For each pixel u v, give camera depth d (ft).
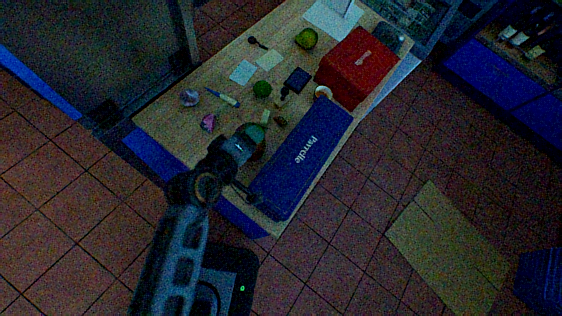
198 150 2.198
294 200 1.805
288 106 2.579
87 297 3.905
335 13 3.269
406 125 6.669
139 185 4.657
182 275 1.049
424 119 6.896
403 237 5.443
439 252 5.513
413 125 6.725
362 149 6.073
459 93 7.615
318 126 2.084
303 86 2.668
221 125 2.334
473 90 7.431
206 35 6.259
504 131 7.451
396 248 5.348
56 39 1.389
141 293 1.025
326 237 5.094
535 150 7.455
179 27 2.115
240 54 2.682
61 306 3.798
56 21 1.331
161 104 2.276
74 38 1.465
